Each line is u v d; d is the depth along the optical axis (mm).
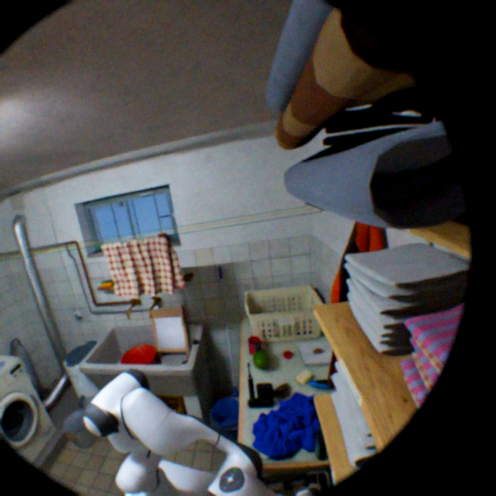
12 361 1681
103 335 2356
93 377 1788
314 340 1533
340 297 881
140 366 1660
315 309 585
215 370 2226
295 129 274
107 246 1399
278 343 1582
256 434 959
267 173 1711
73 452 1815
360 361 390
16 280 2397
